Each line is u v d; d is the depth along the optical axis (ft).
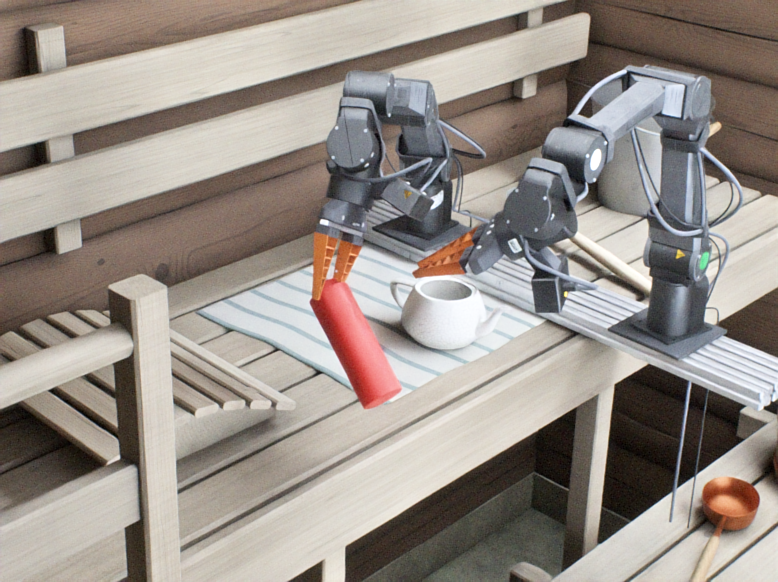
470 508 10.410
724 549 7.656
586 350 6.888
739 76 8.631
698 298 6.660
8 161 6.373
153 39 6.758
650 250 6.534
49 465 5.709
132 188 6.718
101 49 6.545
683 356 6.505
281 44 7.145
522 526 10.869
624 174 8.211
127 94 6.514
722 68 8.689
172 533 4.811
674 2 8.770
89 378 5.847
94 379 5.816
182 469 5.712
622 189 8.274
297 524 5.587
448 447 6.236
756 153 8.694
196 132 6.906
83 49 6.475
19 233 6.316
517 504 10.950
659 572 7.448
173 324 6.867
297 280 7.354
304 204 7.937
